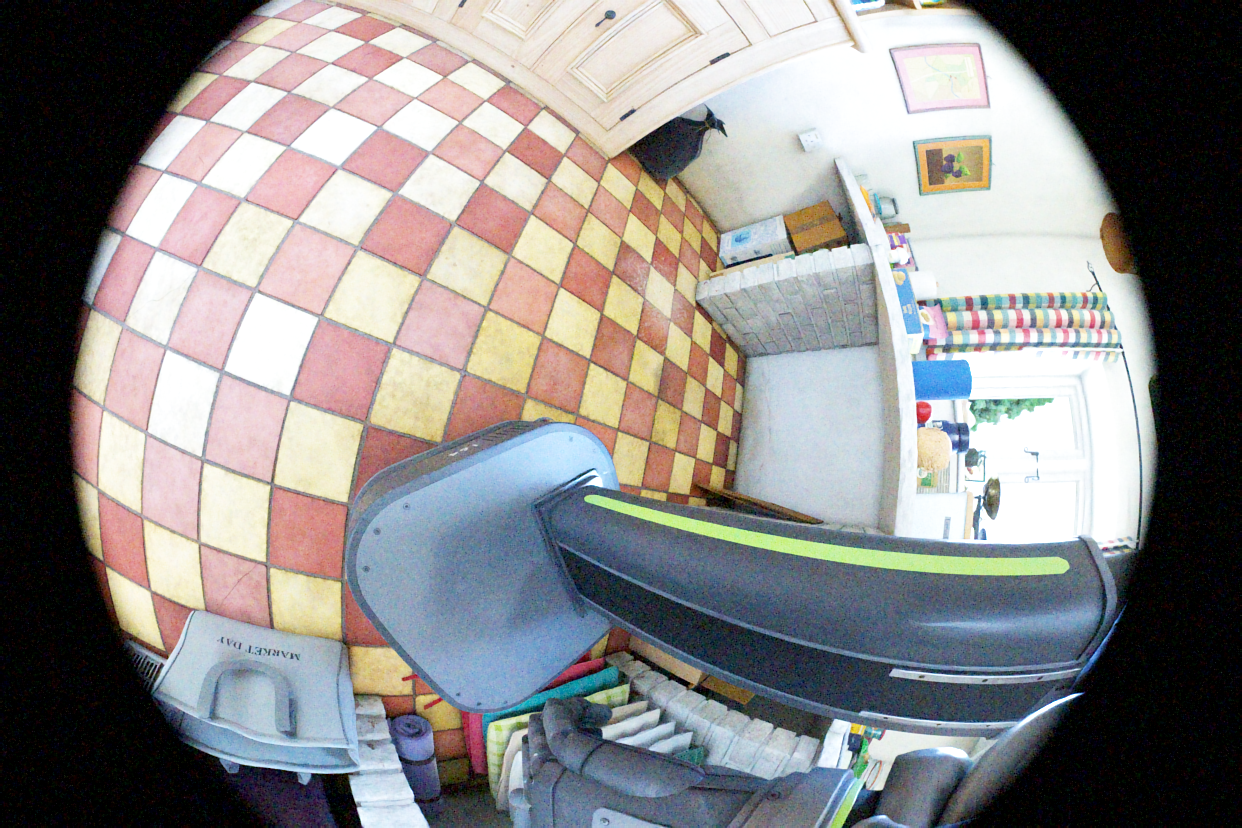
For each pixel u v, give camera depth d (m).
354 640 0.358
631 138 0.775
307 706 0.154
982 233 0.633
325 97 0.230
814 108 0.623
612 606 0.369
